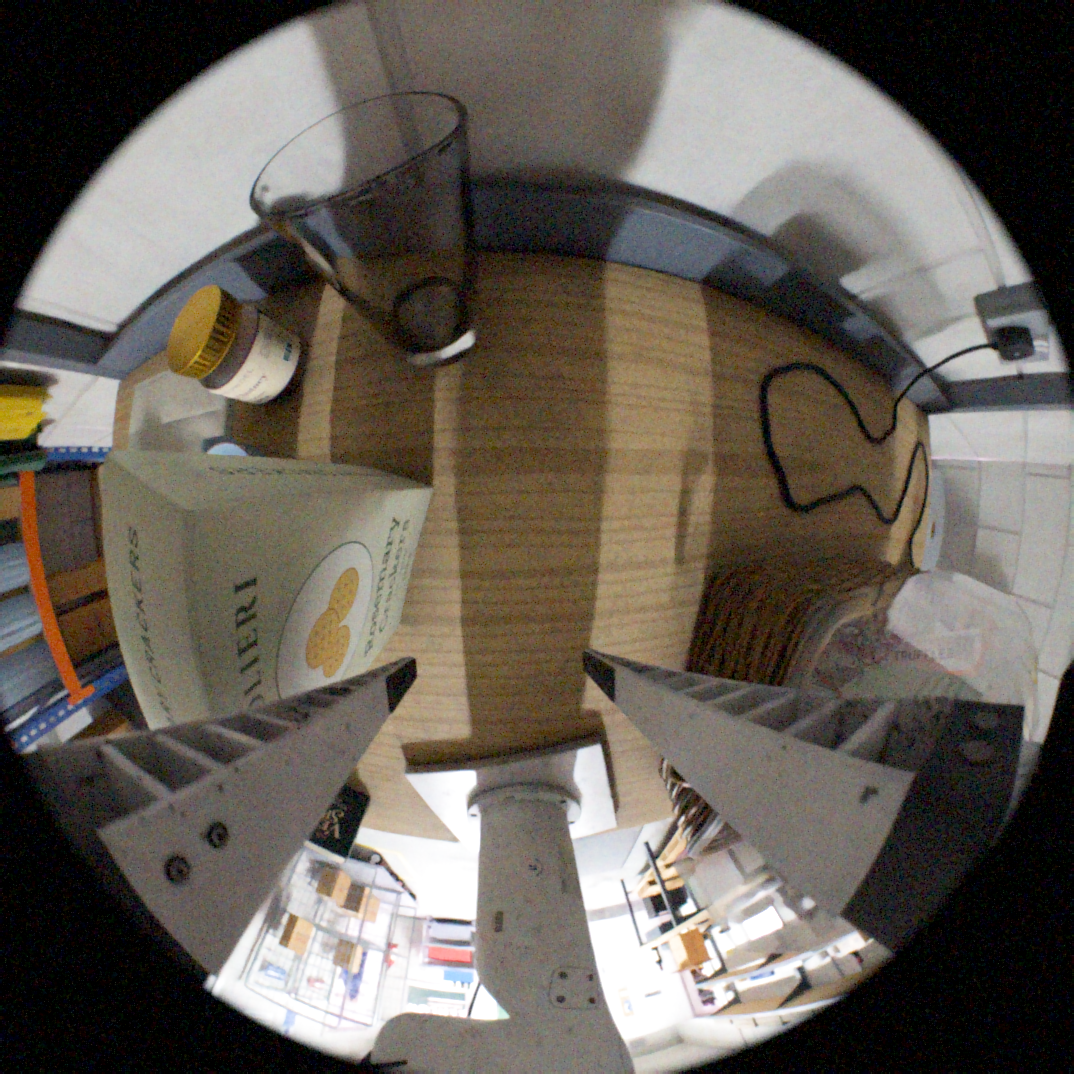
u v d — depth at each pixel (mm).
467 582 208
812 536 226
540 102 60
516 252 173
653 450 203
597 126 76
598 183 129
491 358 186
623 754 247
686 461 206
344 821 190
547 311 182
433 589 207
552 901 117
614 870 1680
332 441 186
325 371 177
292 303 162
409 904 1466
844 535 232
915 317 108
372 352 178
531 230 149
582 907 118
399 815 248
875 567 179
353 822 195
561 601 215
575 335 187
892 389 211
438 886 1604
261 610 52
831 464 217
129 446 153
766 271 142
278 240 104
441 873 1537
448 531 202
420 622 210
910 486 238
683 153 84
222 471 50
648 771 256
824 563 233
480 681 221
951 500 449
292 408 178
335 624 97
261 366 128
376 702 68
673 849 1278
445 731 227
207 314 78
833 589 137
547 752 228
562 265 176
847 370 203
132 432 151
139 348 115
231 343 99
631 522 210
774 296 169
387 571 148
